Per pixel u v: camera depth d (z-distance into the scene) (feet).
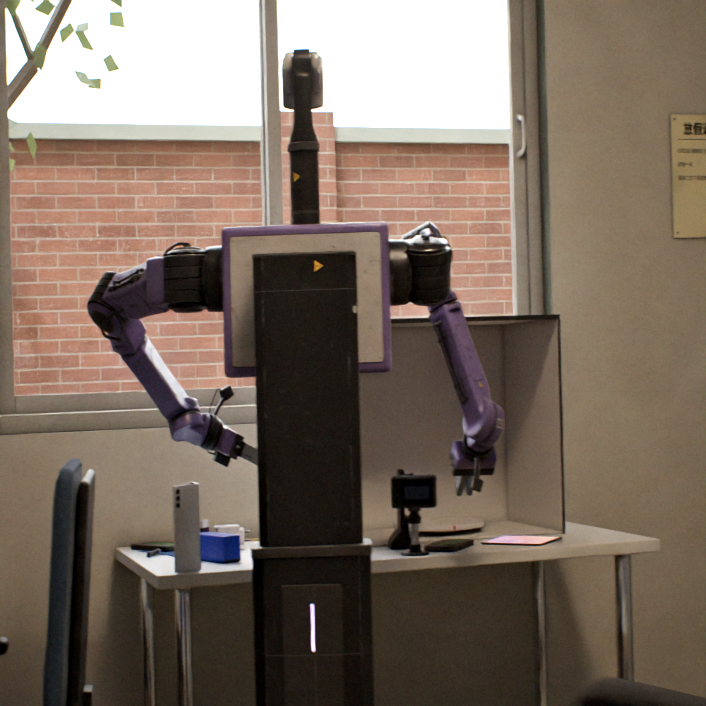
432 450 13.897
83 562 9.097
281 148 13.922
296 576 9.516
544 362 13.229
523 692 14.290
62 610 9.025
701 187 14.897
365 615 9.549
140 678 13.250
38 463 13.026
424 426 13.878
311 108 10.187
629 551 12.233
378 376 13.758
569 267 14.494
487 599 14.199
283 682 9.509
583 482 14.501
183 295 10.144
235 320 9.947
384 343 9.957
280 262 9.581
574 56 14.542
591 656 14.498
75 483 9.151
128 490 13.245
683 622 14.786
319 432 9.574
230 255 9.950
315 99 10.414
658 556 14.719
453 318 11.190
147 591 12.978
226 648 13.475
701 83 14.934
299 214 10.162
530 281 14.591
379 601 13.893
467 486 11.661
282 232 9.959
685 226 14.839
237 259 9.950
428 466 13.883
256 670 9.572
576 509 14.476
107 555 13.184
